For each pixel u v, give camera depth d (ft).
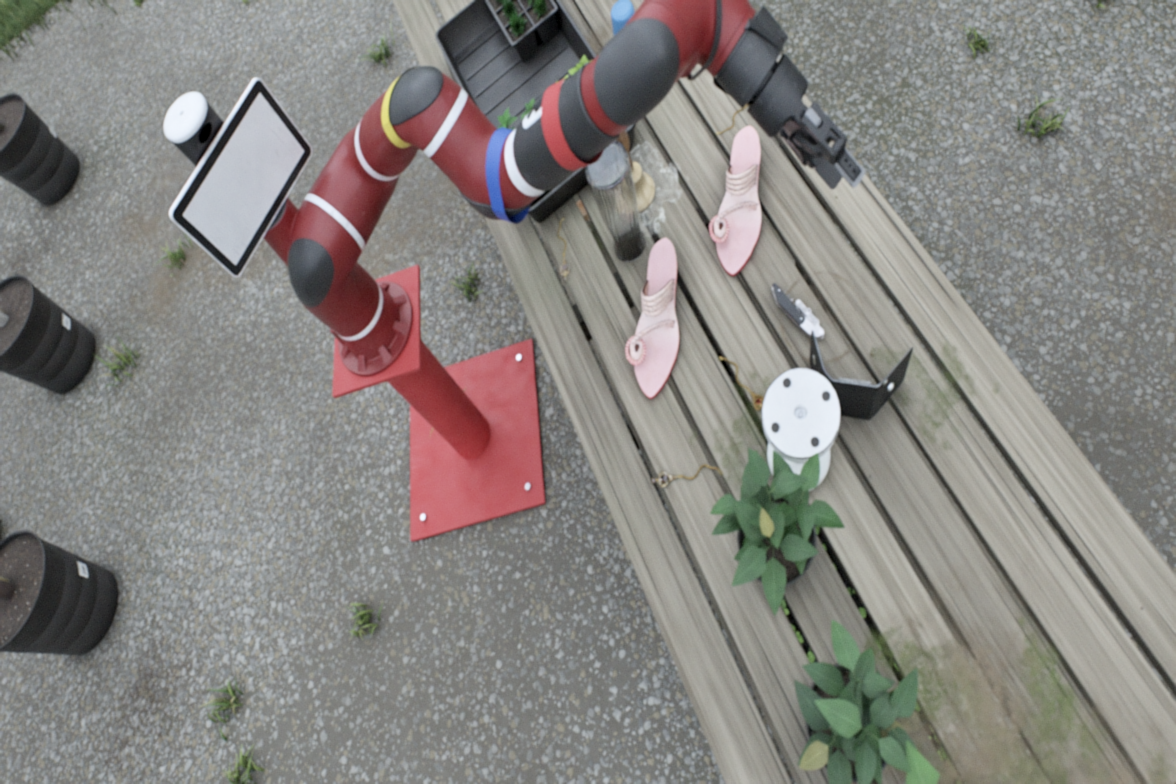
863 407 3.551
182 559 7.668
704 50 2.833
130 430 8.520
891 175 6.997
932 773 2.513
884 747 2.554
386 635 6.739
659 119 4.701
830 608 3.397
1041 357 6.029
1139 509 5.452
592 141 2.942
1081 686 3.045
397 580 6.906
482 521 6.867
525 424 7.077
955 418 3.546
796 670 3.344
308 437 7.783
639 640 6.105
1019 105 6.891
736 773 3.262
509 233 4.705
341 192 4.315
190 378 8.552
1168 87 6.553
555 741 6.002
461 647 6.503
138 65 11.146
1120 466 5.587
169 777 6.828
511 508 6.803
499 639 6.435
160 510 7.979
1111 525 3.206
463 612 6.614
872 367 3.748
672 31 2.610
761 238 4.190
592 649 6.184
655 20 2.585
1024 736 3.034
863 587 3.391
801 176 4.497
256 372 8.307
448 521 6.934
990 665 3.144
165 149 10.226
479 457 7.087
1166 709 2.926
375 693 6.570
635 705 5.932
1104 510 3.234
